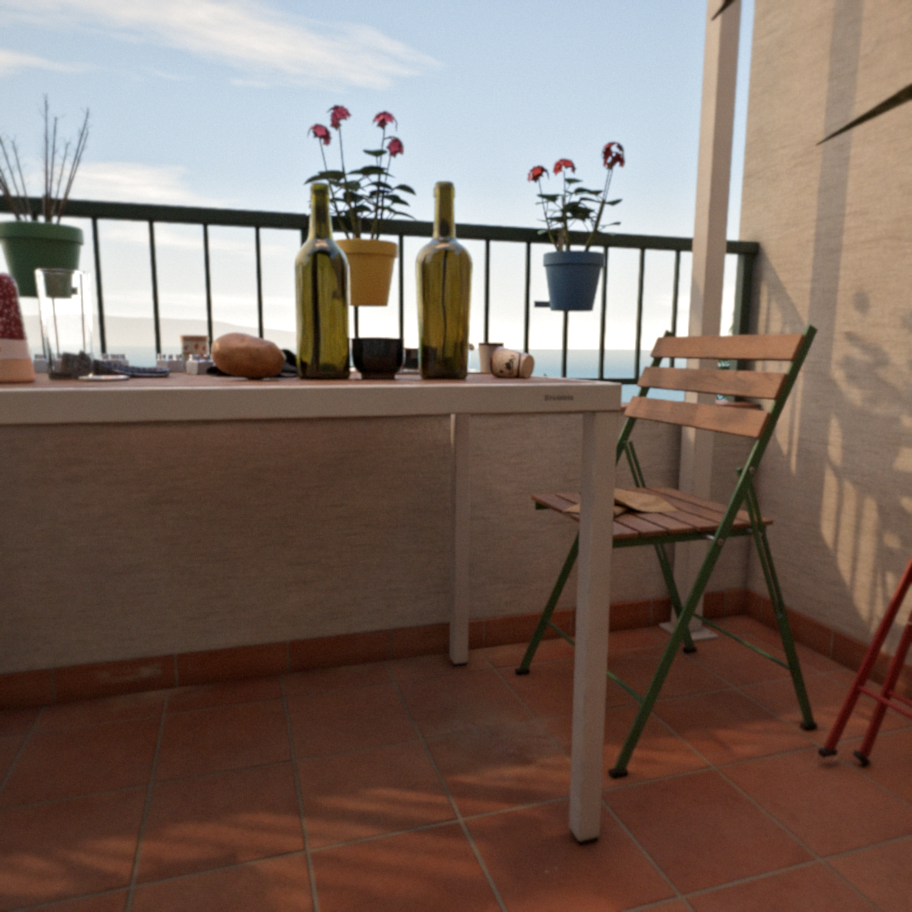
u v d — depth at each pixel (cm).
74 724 145.2
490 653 180.2
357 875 104.2
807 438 183.0
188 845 110.1
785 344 129.0
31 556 148.2
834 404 174.3
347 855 108.3
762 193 194.7
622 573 193.5
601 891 101.4
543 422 179.4
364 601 172.1
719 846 110.8
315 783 126.1
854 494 169.8
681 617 127.8
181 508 155.9
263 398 85.3
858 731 144.5
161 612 158.0
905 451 156.4
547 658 177.6
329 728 144.3
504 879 103.6
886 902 99.7
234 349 96.8
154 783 126.0
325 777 127.9
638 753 136.1
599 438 100.4
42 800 120.9
